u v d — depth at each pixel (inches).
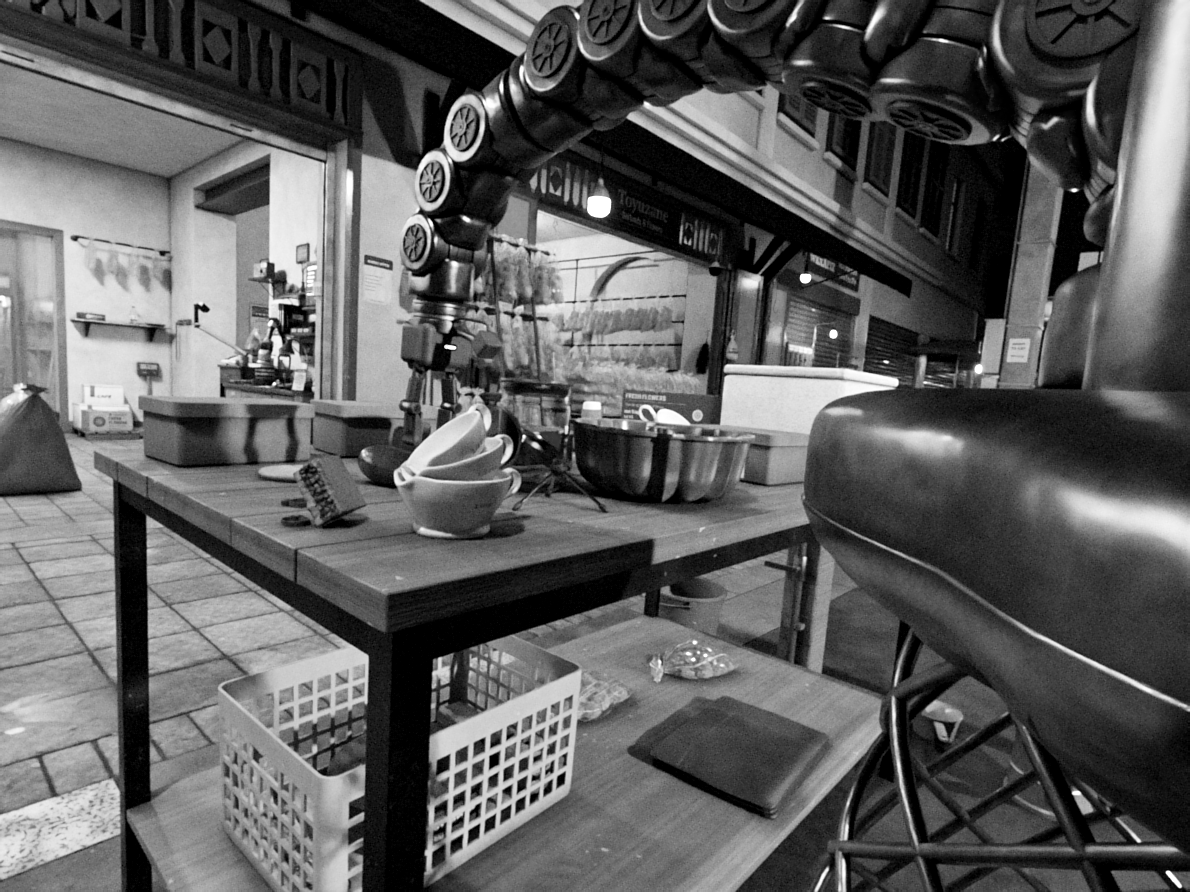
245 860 37.73
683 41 19.55
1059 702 6.22
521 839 41.04
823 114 338.28
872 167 387.04
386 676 18.83
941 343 490.30
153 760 59.28
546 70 23.13
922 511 9.15
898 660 14.08
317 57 146.76
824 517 12.27
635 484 32.90
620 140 146.01
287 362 228.45
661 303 337.45
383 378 171.93
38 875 45.33
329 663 44.26
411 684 19.15
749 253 301.26
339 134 153.50
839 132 348.48
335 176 160.90
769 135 297.22
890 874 19.63
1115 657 5.64
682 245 258.85
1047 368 14.82
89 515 146.27
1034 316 216.84
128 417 281.55
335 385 165.85
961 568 8.14
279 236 228.11
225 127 142.78
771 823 44.28
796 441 44.90
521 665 66.18
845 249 245.62
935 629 9.66
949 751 18.12
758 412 56.32
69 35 114.60
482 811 38.82
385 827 19.27
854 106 18.06
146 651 40.84
